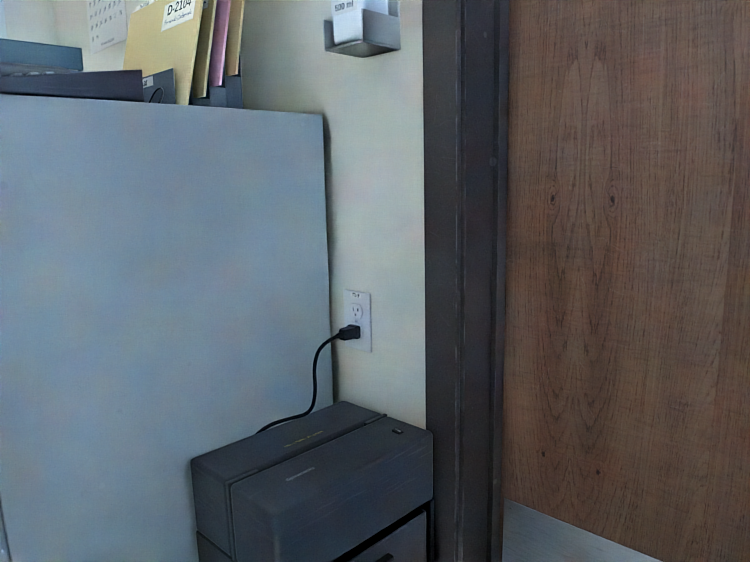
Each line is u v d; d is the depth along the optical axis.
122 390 0.875
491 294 1.005
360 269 1.112
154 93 1.038
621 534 0.932
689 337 0.817
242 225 0.994
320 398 1.170
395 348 1.078
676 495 0.861
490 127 0.949
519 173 0.966
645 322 0.857
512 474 1.066
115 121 0.823
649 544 0.901
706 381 0.809
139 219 0.865
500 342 1.023
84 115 0.792
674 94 0.783
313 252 1.114
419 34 0.935
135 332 0.880
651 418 0.872
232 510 0.853
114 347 0.859
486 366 1.022
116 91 0.830
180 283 0.924
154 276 0.892
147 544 0.931
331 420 1.063
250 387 1.044
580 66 0.867
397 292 1.054
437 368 0.998
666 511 0.875
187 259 0.928
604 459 0.935
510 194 0.984
